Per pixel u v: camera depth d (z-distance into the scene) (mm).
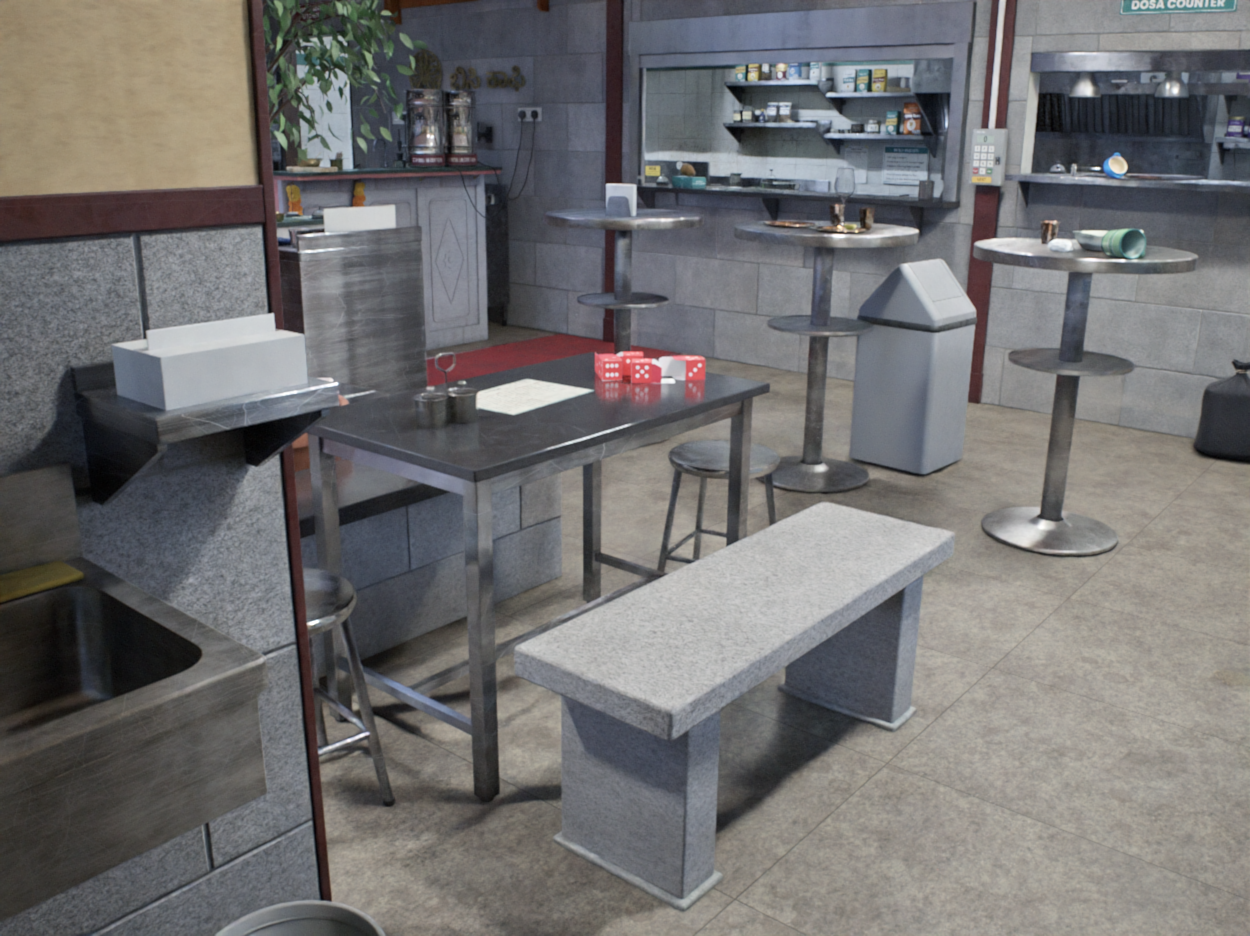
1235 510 4139
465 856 2111
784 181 9492
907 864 2099
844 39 5794
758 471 3028
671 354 6917
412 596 2980
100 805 969
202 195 1369
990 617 3194
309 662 1645
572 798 2108
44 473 1268
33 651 1220
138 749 989
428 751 2472
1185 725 2601
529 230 7600
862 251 6032
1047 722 2617
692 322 6879
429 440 2214
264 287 1469
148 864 1494
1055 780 2377
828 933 1913
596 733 2023
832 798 2312
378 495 2791
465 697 2713
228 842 1593
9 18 1163
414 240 4535
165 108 1319
